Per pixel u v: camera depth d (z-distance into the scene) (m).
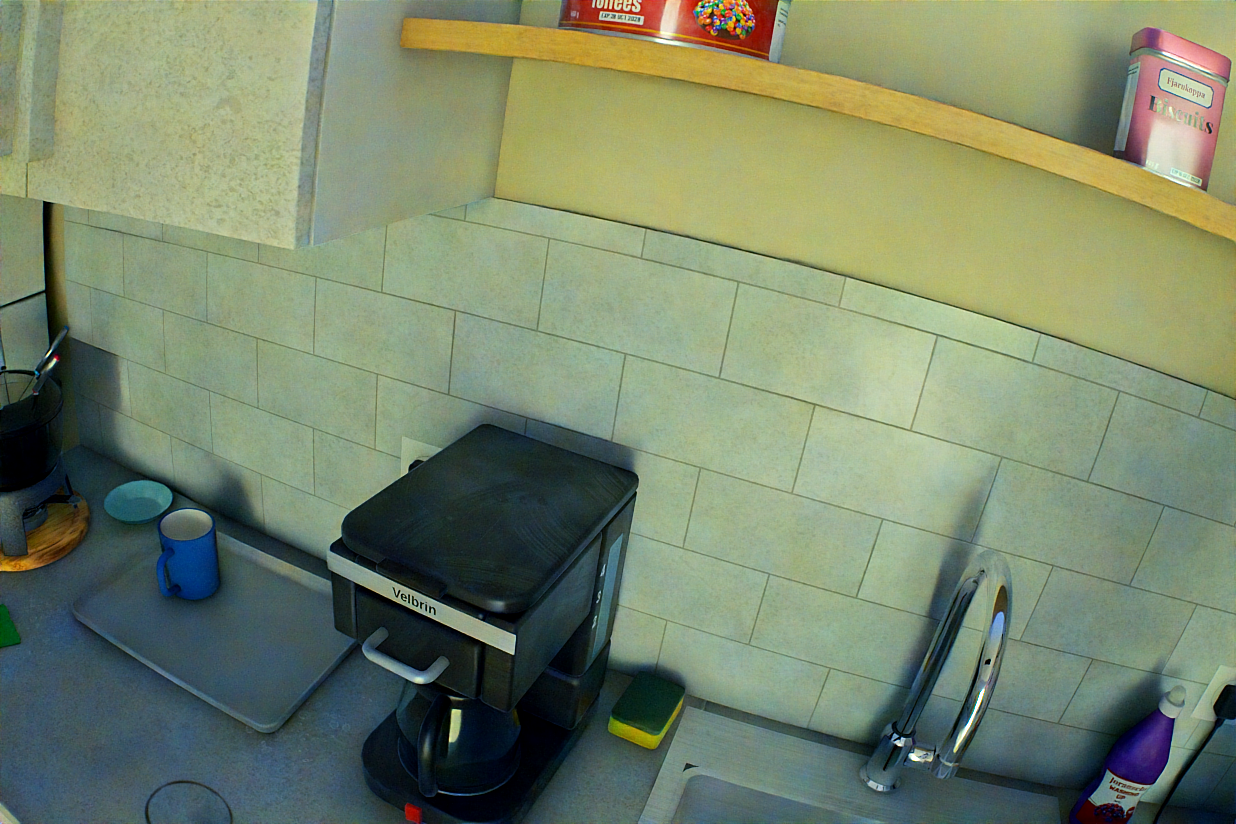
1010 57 0.651
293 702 0.838
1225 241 0.635
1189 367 0.688
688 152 0.776
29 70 0.544
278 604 0.985
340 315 0.948
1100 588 0.783
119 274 1.053
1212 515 0.716
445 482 0.728
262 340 1.000
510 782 0.763
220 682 0.833
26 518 0.938
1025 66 0.649
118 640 0.819
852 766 0.898
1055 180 0.677
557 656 0.808
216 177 0.555
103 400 1.157
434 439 0.966
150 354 1.082
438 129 0.696
